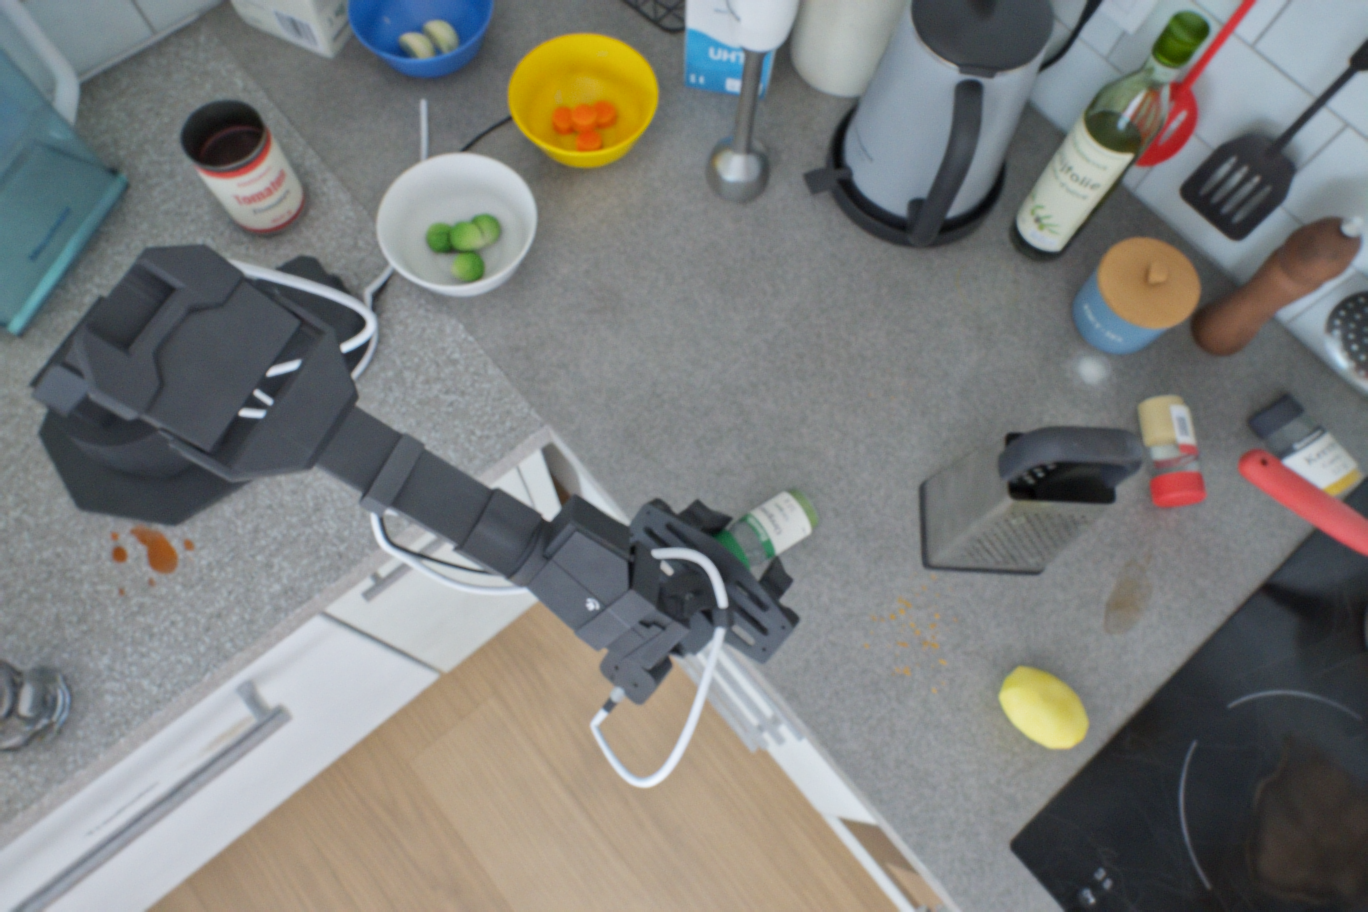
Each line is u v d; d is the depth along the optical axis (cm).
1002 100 77.5
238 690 95.1
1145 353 90.4
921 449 86.4
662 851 158.4
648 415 86.7
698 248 92.8
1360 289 83.1
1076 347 90.4
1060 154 82.2
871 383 88.5
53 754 75.5
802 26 94.5
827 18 90.4
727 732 165.1
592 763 162.7
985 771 77.2
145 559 80.9
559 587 57.5
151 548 81.2
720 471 85.1
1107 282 84.5
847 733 77.9
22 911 87.6
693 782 162.2
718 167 92.3
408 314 89.4
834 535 83.5
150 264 47.7
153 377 47.8
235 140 88.5
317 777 160.6
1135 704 79.3
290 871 155.6
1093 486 71.1
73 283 89.5
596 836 158.8
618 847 158.4
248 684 95.5
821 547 83.1
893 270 92.6
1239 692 79.5
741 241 93.2
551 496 117.3
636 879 156.8
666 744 164.1
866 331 90.3
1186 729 78.4
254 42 99.5
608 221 93.5
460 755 162.5
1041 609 81.8
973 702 79.0
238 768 116.3
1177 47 68.0
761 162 92.3
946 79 76.0
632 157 96.1
